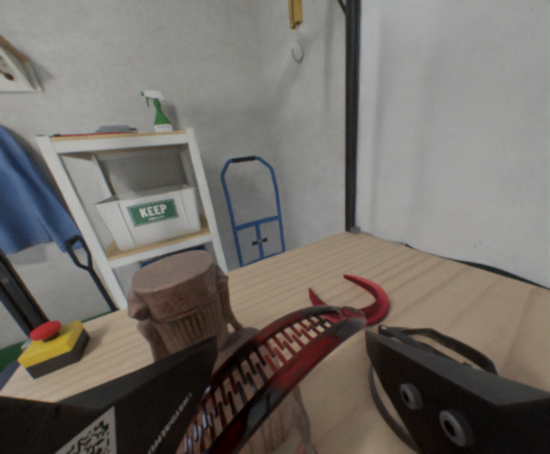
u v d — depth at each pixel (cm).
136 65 101.8
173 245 85.6
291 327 9.8
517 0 36.6
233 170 138.2
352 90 65.5
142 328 9.4
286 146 130.8
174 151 116.8
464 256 54.7
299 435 15.0
